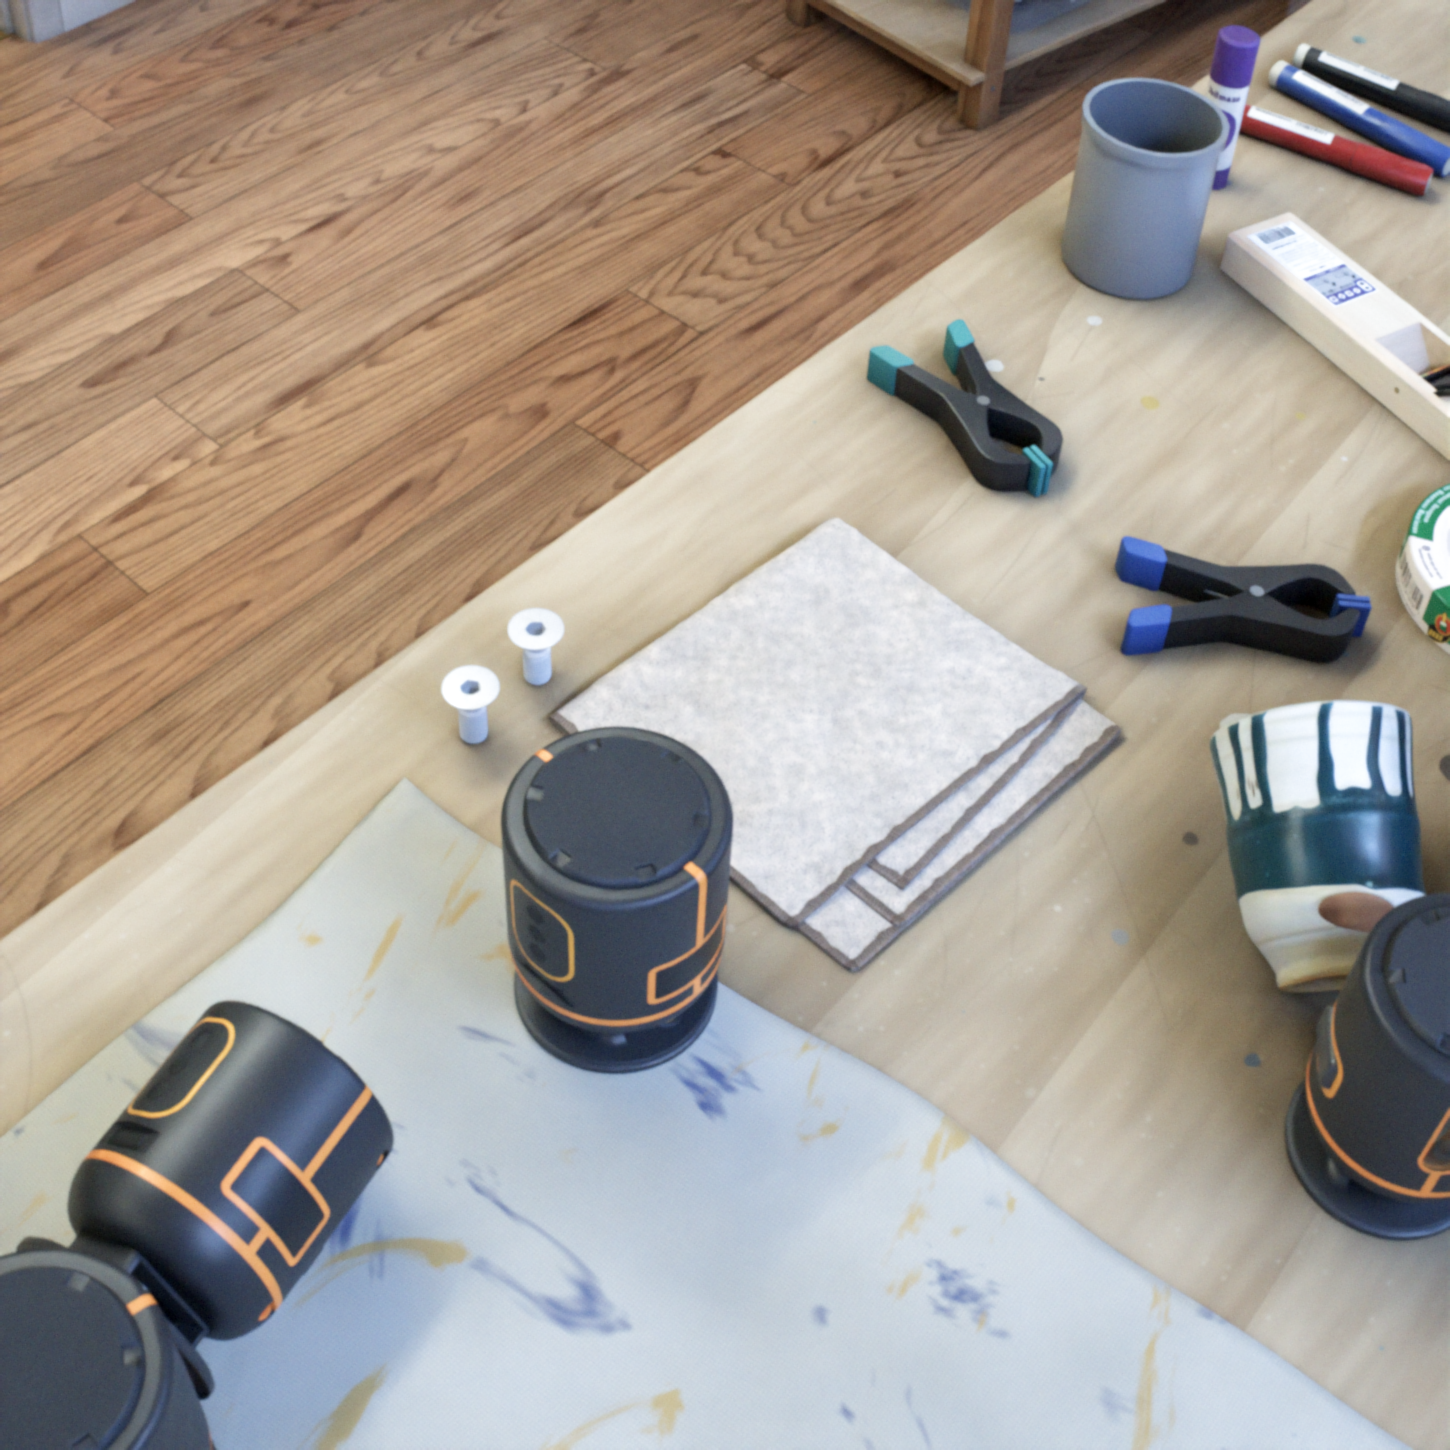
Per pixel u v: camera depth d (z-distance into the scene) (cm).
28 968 73.3
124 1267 57.8
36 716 194.1
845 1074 71.2
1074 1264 65.8
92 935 74.5
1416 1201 64.6
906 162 273.3
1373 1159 64.0
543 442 227.3
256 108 278.7
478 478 222.4
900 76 290.6
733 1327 63.9
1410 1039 60.7
